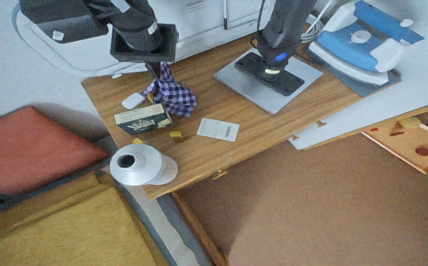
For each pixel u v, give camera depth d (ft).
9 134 1.864
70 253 2.013
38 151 2.091
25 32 1.212
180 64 1.917
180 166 1.547
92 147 2.538
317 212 3.906
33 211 2.144
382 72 1.636
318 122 2.118
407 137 4.410
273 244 3.716
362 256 3.640
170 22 1.539
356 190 4.048
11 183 2.269
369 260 3.619
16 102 1.819
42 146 2.082
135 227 2.075
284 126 1.658
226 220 3.878
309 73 1.794
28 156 2.073
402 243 3.711
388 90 2.025
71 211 2.101
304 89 1.789
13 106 1.847
